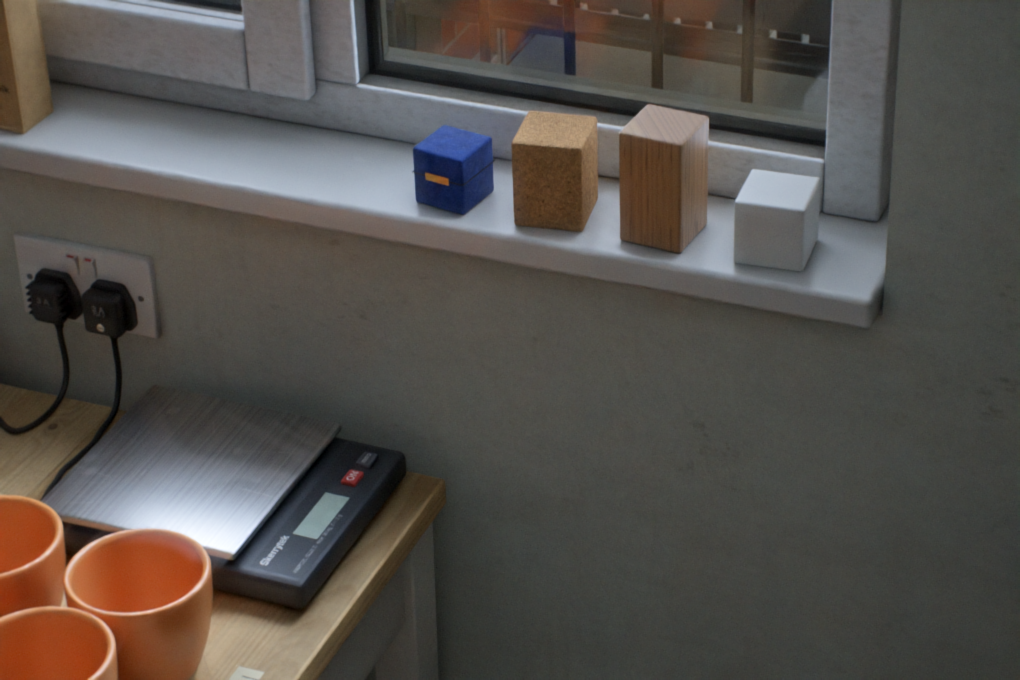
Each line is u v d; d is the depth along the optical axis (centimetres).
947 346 211.9
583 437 231.7
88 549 213.6
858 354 215.7
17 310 251.0
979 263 206.8
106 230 241.3
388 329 234.1
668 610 238.3
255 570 220.9
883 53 211.2
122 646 207.6
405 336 233.8
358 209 224.8
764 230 212.0
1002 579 221.7
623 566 237.7
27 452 243.6
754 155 220.9
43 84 239.4
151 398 241.4
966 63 198.3
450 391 235.0
